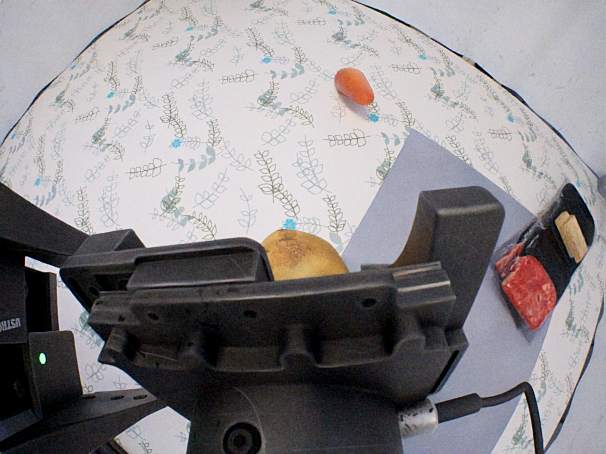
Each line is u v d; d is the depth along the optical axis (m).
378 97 0.399
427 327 0.051
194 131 0.367
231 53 0.415
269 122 0.375
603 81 0.266
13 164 0.342
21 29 0.256
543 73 0.359
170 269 0.054
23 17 0.241
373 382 0.053
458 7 0.367
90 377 0.264
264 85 0.395
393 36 0.450
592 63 0.259
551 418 0.266
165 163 0.351
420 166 0.364
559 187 0.380
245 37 0.429
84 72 0.404
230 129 0.370
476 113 0.407
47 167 0.343
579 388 0.272
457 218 0.058
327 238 0.333
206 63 0.407
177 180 0.345
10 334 0.067
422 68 0.428
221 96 0.386
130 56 0.414
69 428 0.065
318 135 0.373
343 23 0.453
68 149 0.353
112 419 0.085
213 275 0.051
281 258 0.149
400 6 0.443
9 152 0.349
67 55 0.394
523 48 0.346
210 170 0.351
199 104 0.381
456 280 0.070
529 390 0.060
